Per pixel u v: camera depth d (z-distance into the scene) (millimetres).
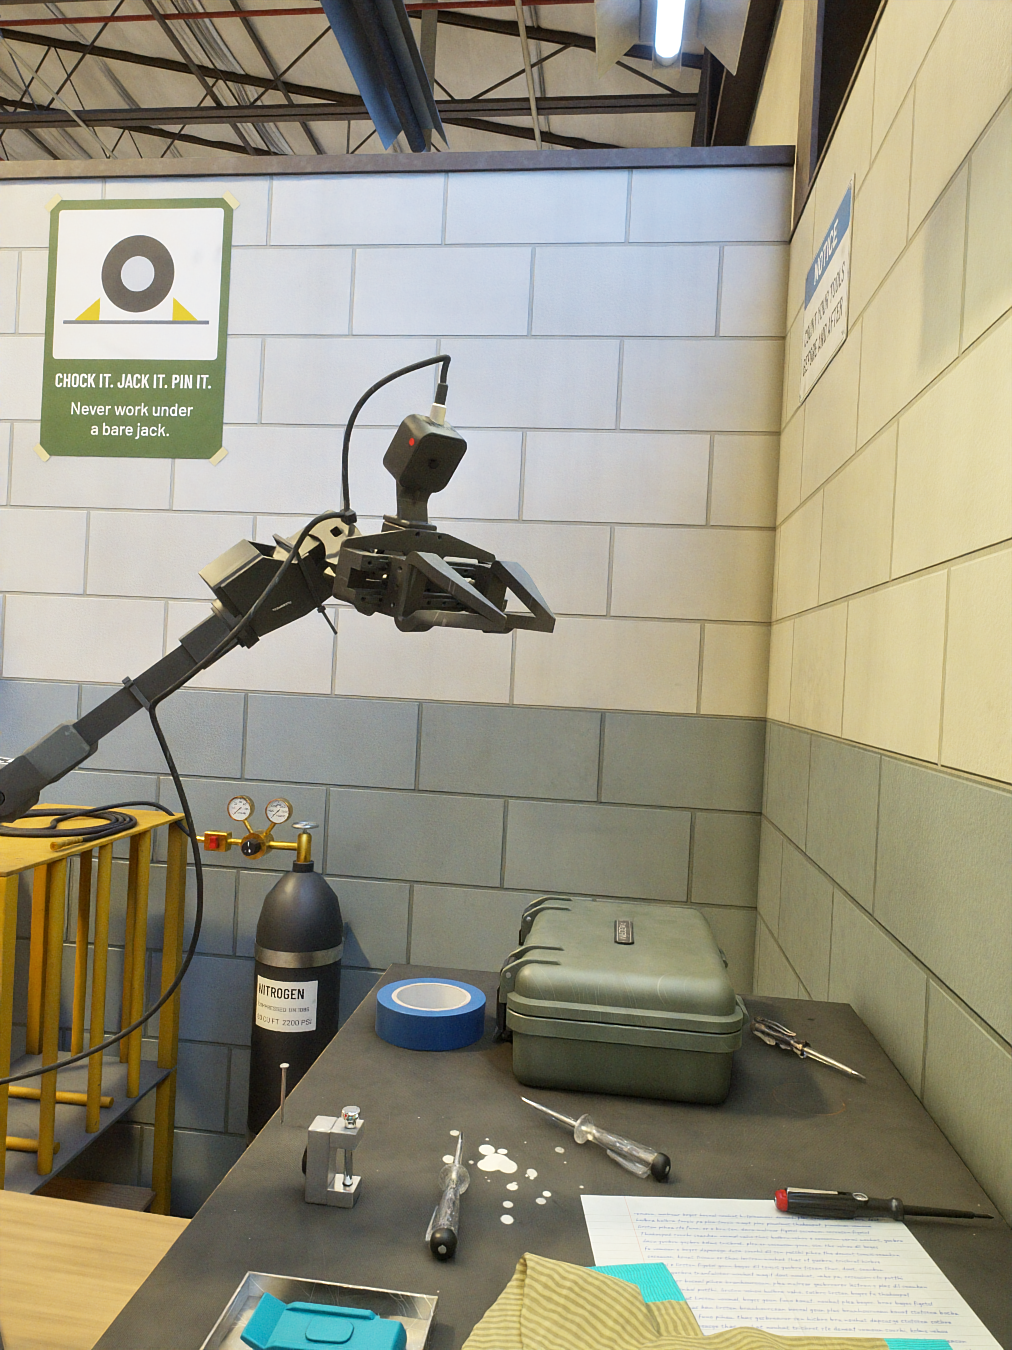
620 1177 739
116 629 2180
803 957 1510
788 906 1654
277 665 2131
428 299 2089
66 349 2195
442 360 664
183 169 2151
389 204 2100
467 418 2078
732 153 1997
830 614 1439
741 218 2004
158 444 2166
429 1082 892
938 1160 791
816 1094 907
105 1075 1978
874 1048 1031
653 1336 549
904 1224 693
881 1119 861
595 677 2042
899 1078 954
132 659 2175
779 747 1822
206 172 2144
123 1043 2041
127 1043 2043
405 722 2094
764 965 1869
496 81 6530
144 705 686
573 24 5812
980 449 860
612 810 2037
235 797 1975
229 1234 642
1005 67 846
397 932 2096
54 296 2199
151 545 2169
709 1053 864
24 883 2208
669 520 2022
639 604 2030
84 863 2053
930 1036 915
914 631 1026
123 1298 756
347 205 2112
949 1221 700
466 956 2076
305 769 2123
